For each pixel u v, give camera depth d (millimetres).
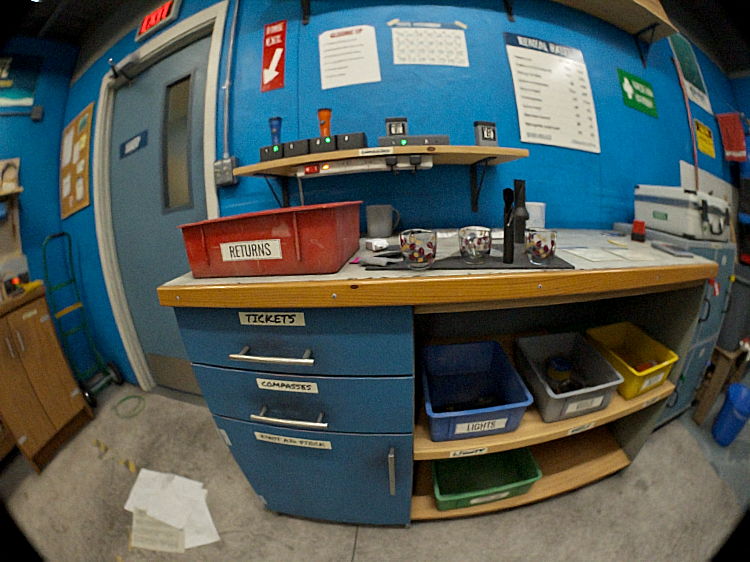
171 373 1411
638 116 769
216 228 474
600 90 773
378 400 512
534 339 815
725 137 556
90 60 777
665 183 833
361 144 732
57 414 658
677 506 300
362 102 901
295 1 769
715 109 567
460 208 981
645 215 746
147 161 1068
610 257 474
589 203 923
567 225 958
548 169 909
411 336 471
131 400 1255
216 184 963
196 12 762
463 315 1073
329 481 605
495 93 850
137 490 648
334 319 473
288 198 1012
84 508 371
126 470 728
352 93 893
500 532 617
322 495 631
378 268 486
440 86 863
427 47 817
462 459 899
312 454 575
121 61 751
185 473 851
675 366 508
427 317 1084
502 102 857
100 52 769
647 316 693
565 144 866
